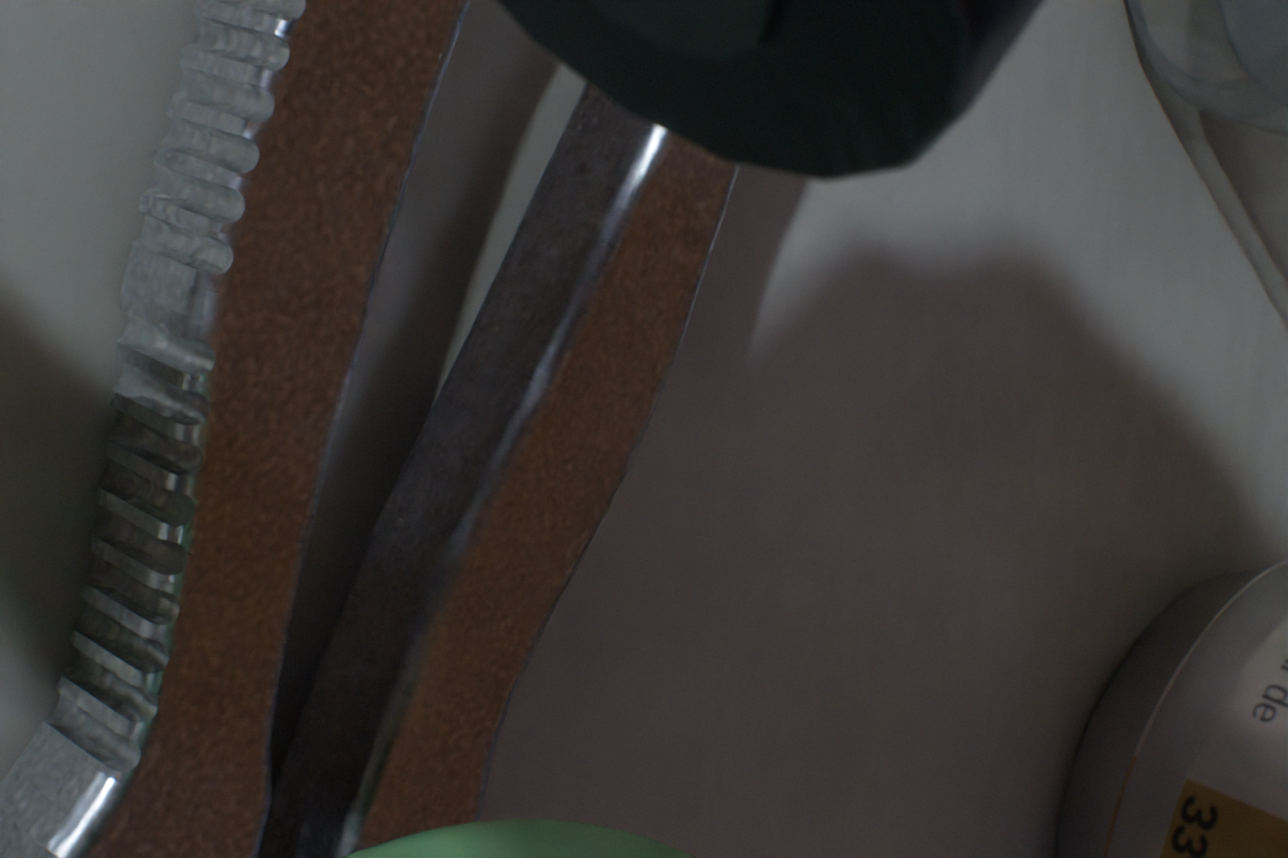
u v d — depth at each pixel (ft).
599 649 0.725
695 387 0.724
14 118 0.526
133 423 0.562
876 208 0.766
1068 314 0.868
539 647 0.704
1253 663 0.915
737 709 0.785
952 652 0.873
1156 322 0.916
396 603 0.609
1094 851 0.935
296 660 0.634
